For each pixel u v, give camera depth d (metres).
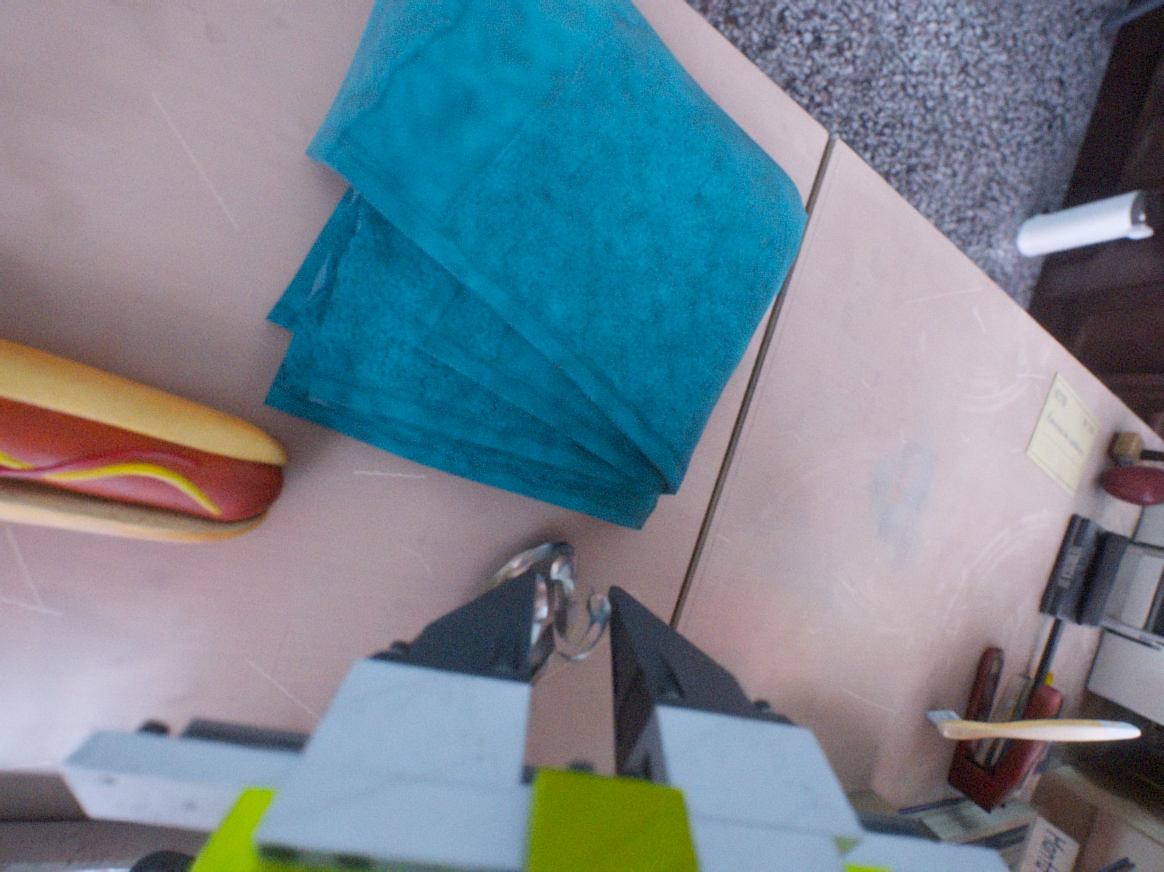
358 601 0.161
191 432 0.112
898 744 0.332
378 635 0.165
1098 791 0.450
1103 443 0.410
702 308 0.163
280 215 0.136
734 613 0.240
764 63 1.069
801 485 0.248
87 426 0.105
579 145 0.139
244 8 0.126
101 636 0.132
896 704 0.323
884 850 0.084
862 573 0.283
